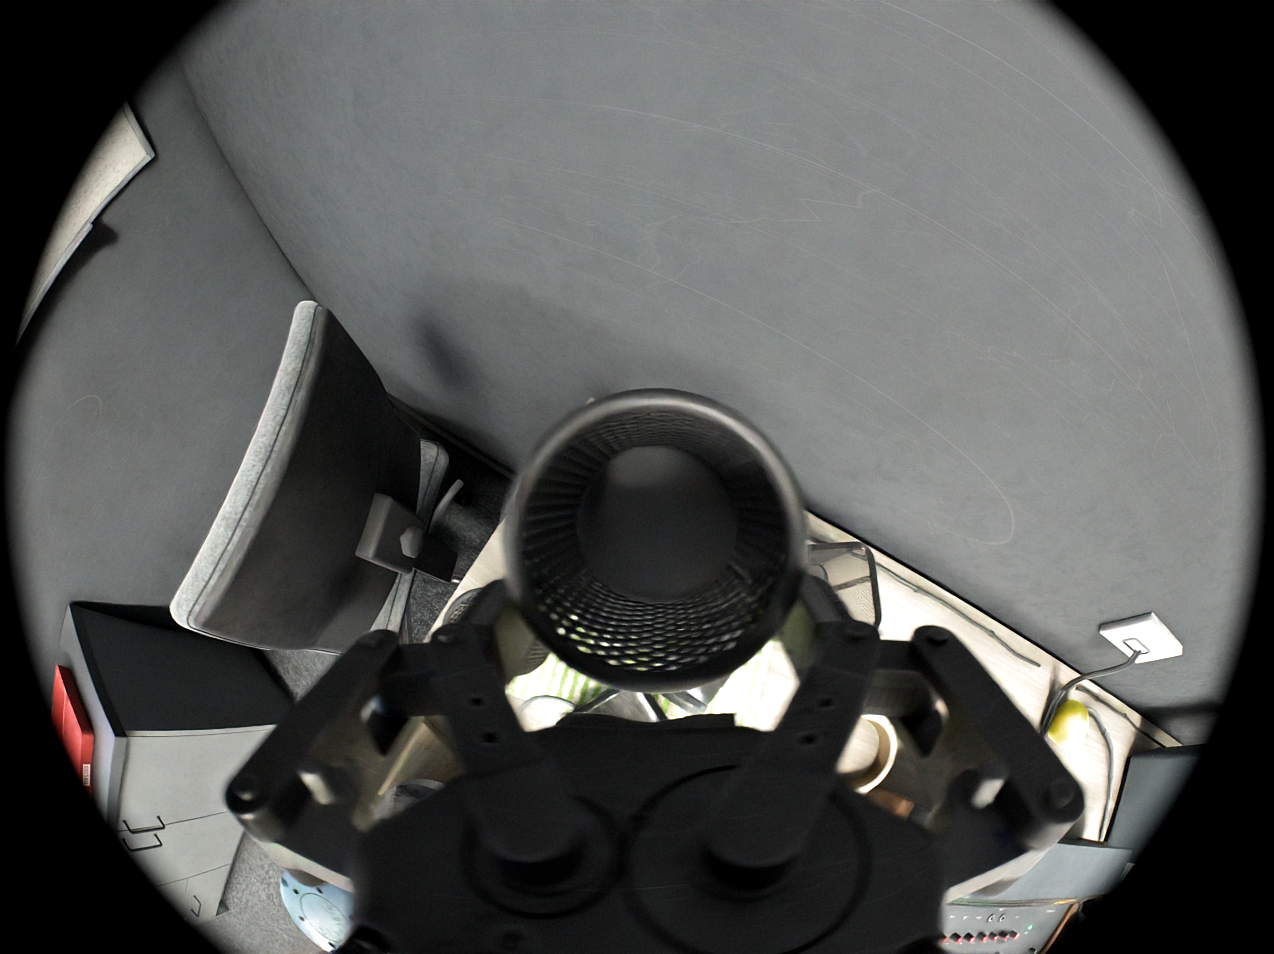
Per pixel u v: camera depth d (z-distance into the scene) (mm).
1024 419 222
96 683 315
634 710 391
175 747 454
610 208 283
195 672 683
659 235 285
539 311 453
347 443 402
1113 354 140
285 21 160
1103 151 71
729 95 169
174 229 426
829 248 223
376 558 491
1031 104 83
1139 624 236
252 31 164
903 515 402
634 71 177
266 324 780
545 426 759
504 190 312
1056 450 218
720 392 411
